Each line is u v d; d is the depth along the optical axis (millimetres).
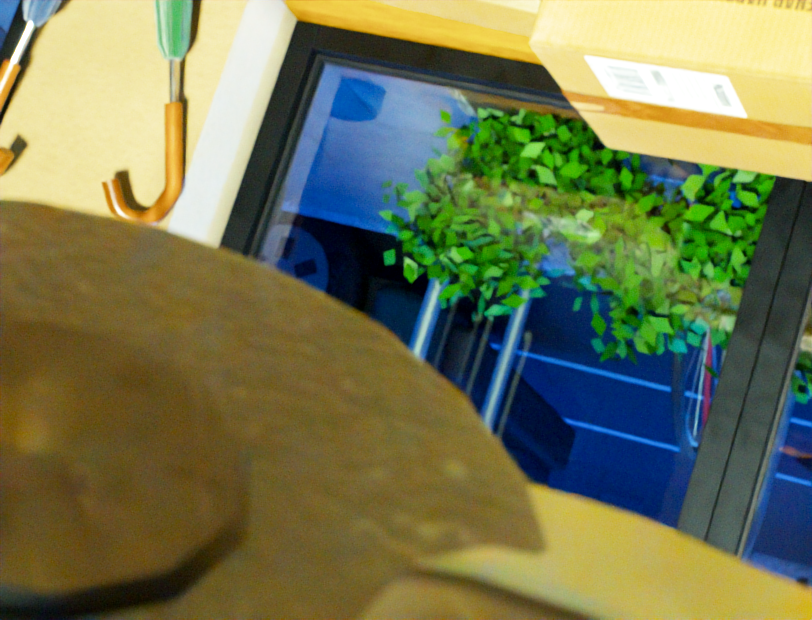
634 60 1724
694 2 1714
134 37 2347
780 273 2140
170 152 2226
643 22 1729
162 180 2272
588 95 1867
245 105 2368
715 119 1810
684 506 2096
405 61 2378
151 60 2329
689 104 1790
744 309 2140
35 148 2346
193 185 2286
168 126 2229
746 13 1688
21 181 2338
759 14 1682
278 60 2427
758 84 1682
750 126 1797
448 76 2364
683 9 1716
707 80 1710
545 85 2305
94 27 2372
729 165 1942
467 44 2333
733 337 2135
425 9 2055
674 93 1773
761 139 1830
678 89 1759
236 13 2309
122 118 2317
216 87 2286
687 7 1715
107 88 2338
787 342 2113
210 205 2341
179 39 2225
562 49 1758
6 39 2409
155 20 2246
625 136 1956
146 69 2327
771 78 1658
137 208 2272
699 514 2088
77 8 2389
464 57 2353
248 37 2333
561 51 1763
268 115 2419
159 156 2284
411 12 2282
